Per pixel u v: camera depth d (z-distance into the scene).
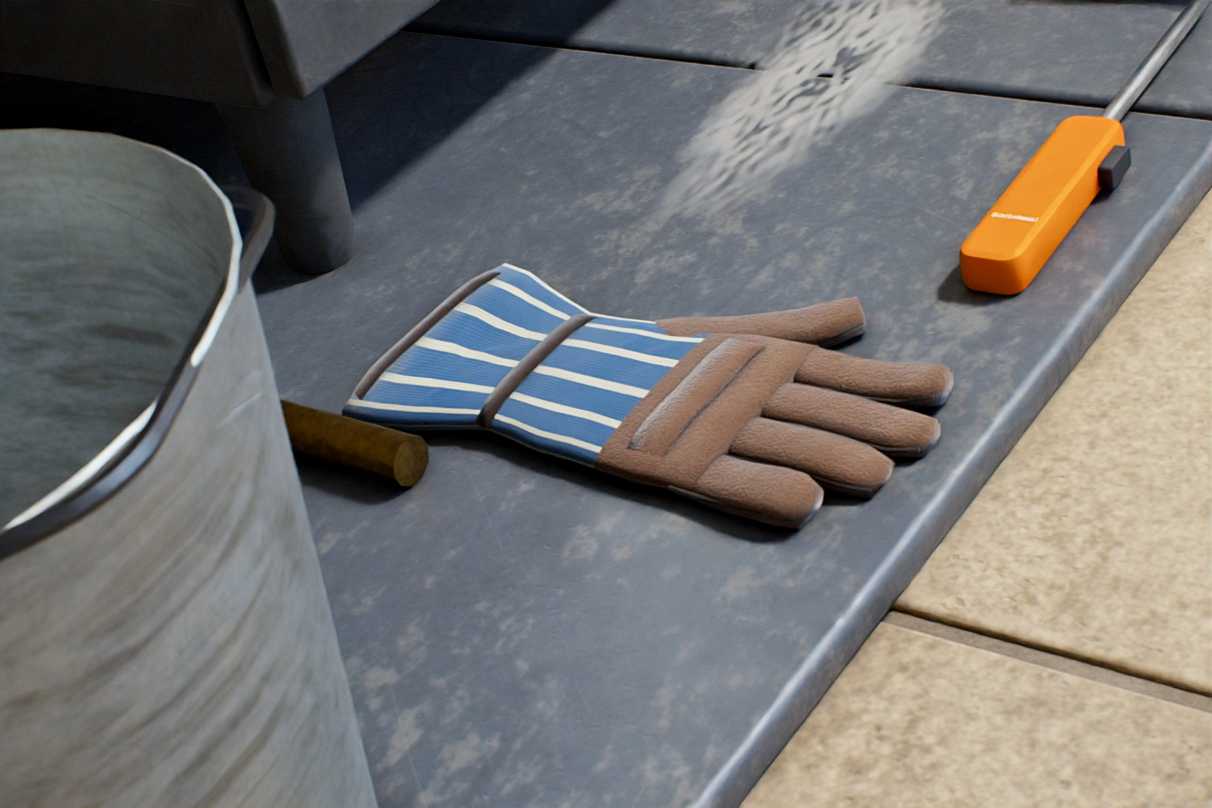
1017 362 0.842
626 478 0.824
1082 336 0.859
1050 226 0.890
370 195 1.085
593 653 0.752
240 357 0.533
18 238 0.664
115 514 0.485
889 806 0.689
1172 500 0.783
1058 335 0.852
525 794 0.701
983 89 1.042
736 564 0.776
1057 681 0.719
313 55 0.919
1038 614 0.748
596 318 0.915
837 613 0.742
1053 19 1.082
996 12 1.103
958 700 0.722
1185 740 0.685
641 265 0.968
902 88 1.056
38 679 0.483
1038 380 0.834
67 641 0.485
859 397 0.832
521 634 0.770
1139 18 1.063
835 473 0.791
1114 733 0.694
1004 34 1.080
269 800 0.567
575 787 0.699
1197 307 0.881
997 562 0.776
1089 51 1.045
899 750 0.709
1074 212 0.910
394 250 1.031
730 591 0.764
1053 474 0.811
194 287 0.630
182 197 0.606
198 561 0.516
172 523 0.504
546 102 1.130
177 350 0.657
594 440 0.839
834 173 1.000
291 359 0.967
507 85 1.159
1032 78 1.035
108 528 0.484
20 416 0.700
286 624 0.565
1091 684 0.714
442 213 1.052
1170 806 0.663
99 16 0.961
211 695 0.533
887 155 1.003
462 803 0.704
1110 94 1.005
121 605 0.495
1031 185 0.913
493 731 0.730
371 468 0.857
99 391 0.687
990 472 0.811
